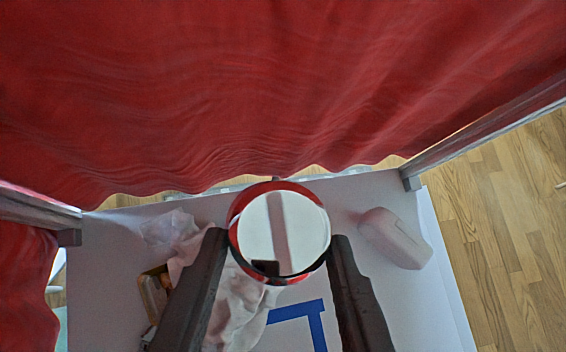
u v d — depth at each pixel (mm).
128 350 514
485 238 1589
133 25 187
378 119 420
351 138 497
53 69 220
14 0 163
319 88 312
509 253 1588
